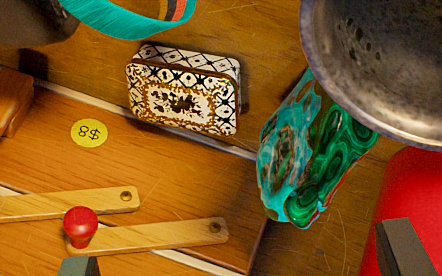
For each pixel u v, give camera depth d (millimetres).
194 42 484
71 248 463
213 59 481
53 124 523
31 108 528
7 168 498
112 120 532
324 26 261
